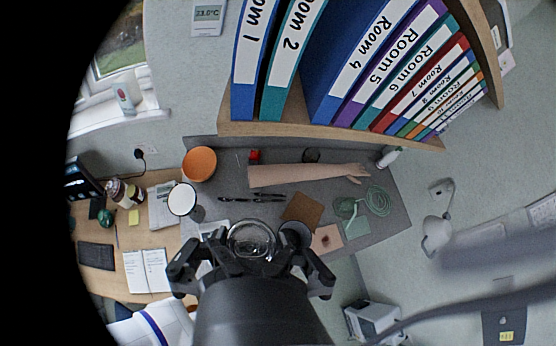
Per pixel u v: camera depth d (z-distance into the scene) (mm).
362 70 218
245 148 644
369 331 850
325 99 258
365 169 966
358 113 318
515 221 432
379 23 144
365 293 1392
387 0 110
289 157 744
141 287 193
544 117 273
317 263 135
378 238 780
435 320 726
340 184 821
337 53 209
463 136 647
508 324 267
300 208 654
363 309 1086
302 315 54
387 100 302
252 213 547
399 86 269
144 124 260
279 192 643
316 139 790
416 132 469
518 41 244
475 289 554
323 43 250
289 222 493
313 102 291
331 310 1209
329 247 619
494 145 515
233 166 581
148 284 232
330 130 338
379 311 964
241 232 148
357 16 158
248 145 644
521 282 339
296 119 292
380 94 281
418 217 916
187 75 255
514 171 441
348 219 749
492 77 257
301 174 626
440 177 783
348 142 911
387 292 1140
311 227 621
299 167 625
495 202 526
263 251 156
